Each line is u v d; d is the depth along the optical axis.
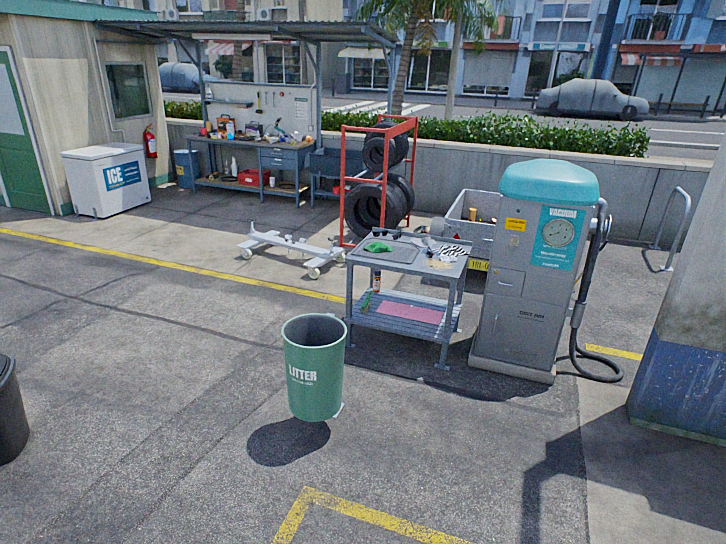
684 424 2.859
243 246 5.064
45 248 5.253
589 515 2.349
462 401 3.109
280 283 4.616
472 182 6.435
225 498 2.381
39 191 6.224
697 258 2.470
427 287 4.628
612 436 2.849
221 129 7.229
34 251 5.168
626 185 5.787
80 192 6.091
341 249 5.061
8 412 2.481
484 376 3.359
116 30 6.407
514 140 6.681
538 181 2.790
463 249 3.531
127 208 6.481
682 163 5.577
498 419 2.961
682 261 2.585
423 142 6.446
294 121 6.964
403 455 2.674
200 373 3.300
